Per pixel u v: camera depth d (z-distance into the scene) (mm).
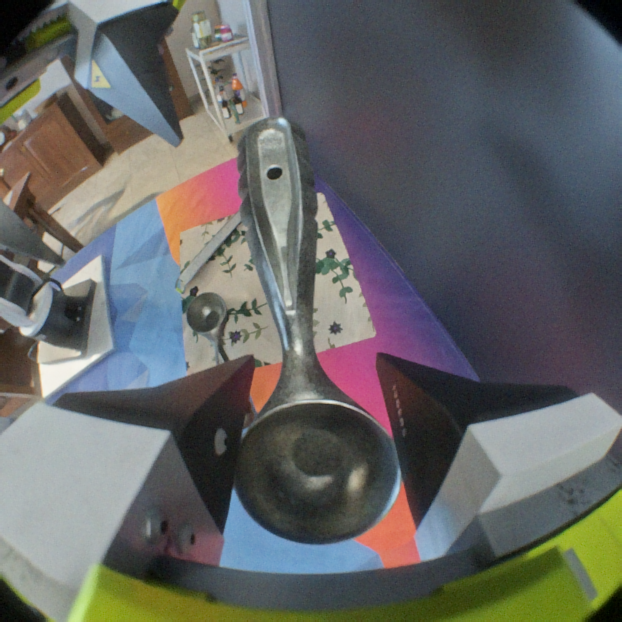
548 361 179
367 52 171
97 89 59
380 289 353
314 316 342
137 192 1569
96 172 1787
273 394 84
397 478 76
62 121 1155
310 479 98
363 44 166
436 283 301
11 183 1162
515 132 116
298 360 86
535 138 106
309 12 177
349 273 362
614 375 112
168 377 320
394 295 348
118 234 424
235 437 68
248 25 242
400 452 66
